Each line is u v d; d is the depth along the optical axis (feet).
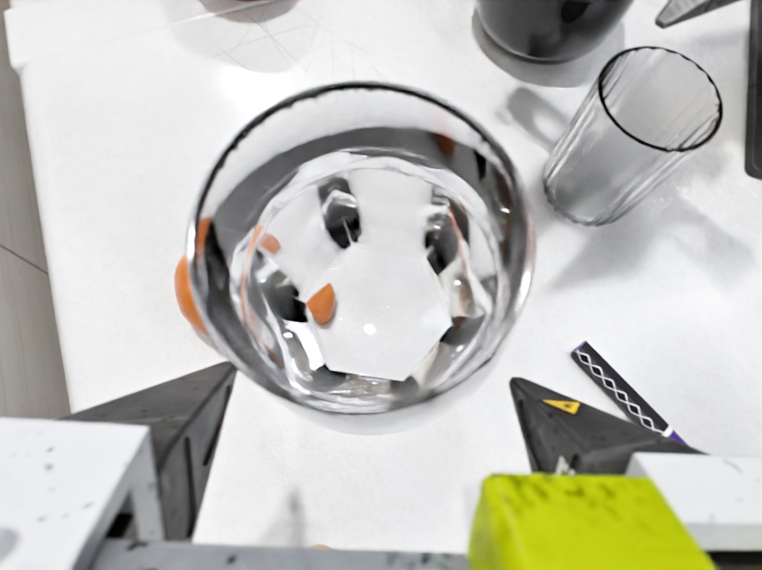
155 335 1.023
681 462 0.268
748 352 1.054
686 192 1.170
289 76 1.233
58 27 1.259
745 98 1.263
